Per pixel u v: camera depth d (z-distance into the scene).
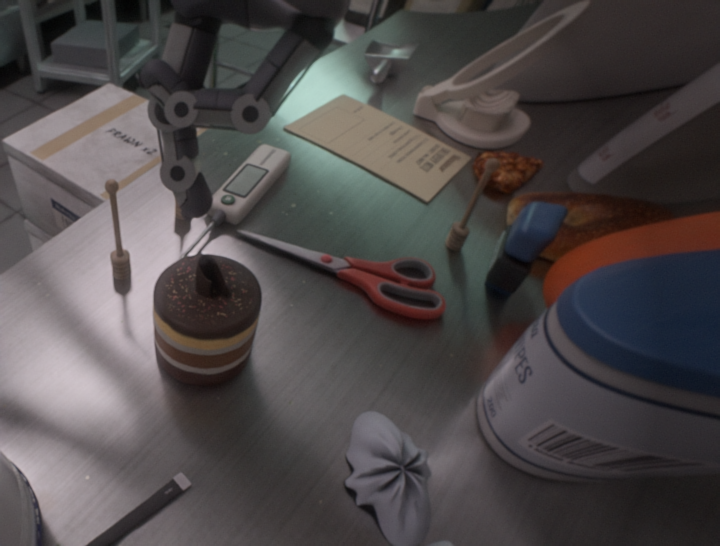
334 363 0.423
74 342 0.460
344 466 0.369
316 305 0.462
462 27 0.814
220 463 0.379
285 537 0.343
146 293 0.489
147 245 0.529
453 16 0.844
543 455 0.323
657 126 0.487
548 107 0.635
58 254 0.532
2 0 2.214
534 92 0.639
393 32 0.834
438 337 0.429
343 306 0.458
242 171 0.557
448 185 0.554
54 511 0.368
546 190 0.537
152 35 2.402
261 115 0.284
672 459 0.290
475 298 0.451
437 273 0.473
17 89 2.547
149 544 0.349
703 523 0.330
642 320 0.263
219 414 0.404
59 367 0.445
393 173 0.567
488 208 0.526
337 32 2.033
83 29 2.371
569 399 0.287
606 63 0.608
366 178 0.567
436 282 0.466
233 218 0.525
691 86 0.486
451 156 0.586
